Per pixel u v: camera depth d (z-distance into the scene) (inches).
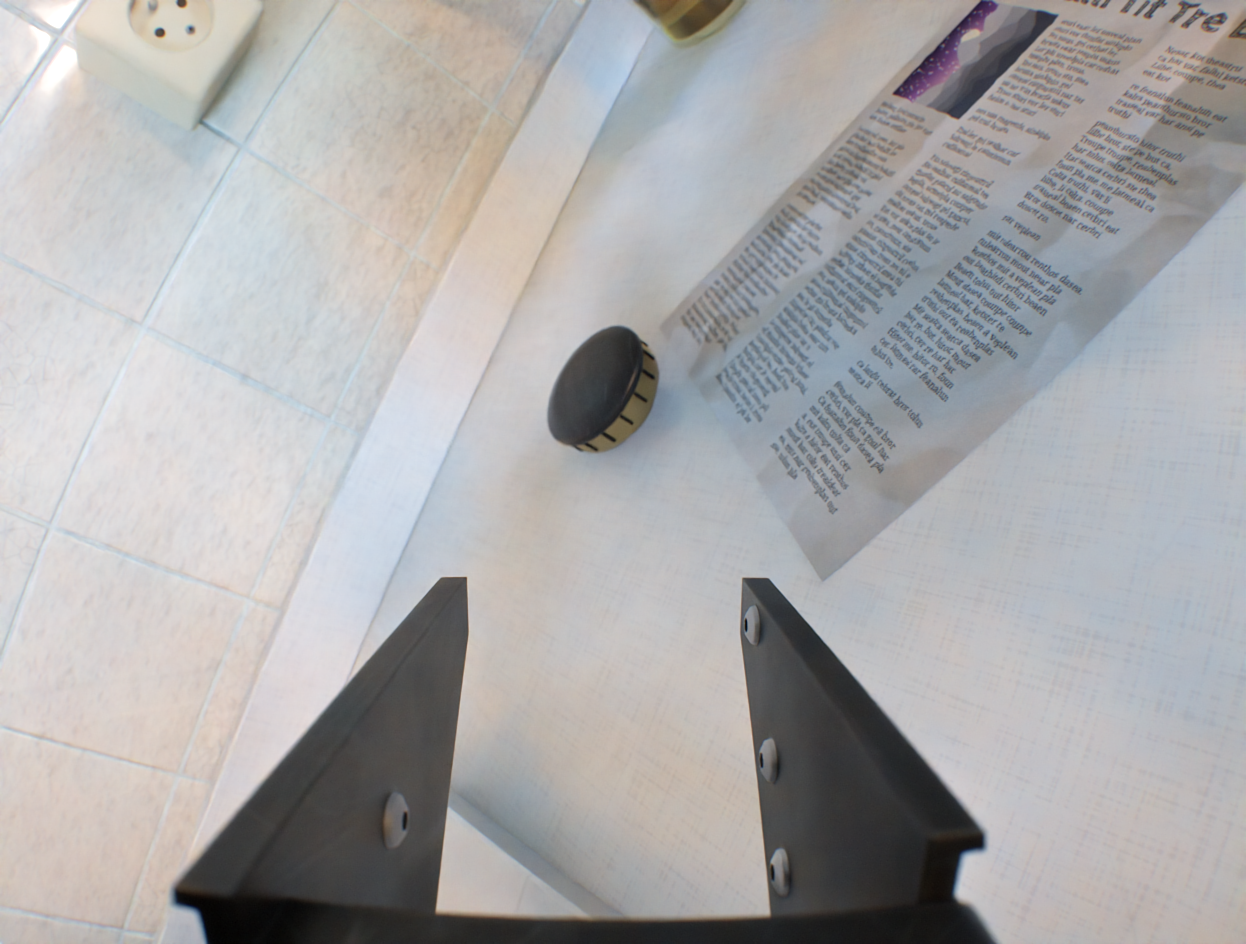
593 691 9.42
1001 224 7.37
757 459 8.88
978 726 5.59
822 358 8.72
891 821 2.03
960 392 7.03
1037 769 5.06
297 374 14.72
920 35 9.69
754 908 6.37
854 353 8.35
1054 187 6.97
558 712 9.77
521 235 16.66
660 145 14.69
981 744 5.50
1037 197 7.10
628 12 17.59
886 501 7.22
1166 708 4.49
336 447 15.40
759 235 10.74
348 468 15.12
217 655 14.35
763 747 3.63
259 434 14.41
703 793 7.43
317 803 2.10
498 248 16.36
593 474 11.52
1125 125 6.47
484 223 16.08
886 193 8.97
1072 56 7.31
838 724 2.59
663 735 8.20
